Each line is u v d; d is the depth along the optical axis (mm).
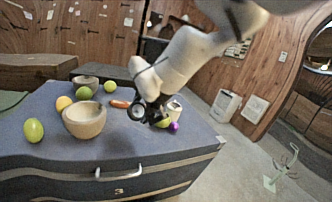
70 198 307
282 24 1121
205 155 443
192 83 3312
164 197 594
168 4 2483
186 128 471
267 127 1437
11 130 182
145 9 2133
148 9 1970
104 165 263
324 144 1858
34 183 210
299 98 2783
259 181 908
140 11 1732
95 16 1742
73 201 325
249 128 1650
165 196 588
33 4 1115
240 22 105
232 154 1223
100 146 283
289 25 1006
